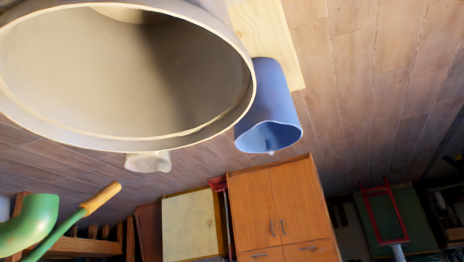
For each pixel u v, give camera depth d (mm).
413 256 3877
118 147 386
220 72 370
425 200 4386
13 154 2180
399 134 2671
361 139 2675
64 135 351
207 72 391
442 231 3763
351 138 2630
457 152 3284
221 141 2384
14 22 201
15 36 286
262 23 486
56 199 293
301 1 1274
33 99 316
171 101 409
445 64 1811
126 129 391
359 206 4214
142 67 428
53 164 2401
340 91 1932
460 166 3275
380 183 4109
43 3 197
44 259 3698
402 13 1409
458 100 2232
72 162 2409
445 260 4145
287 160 2872
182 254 3108
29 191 2856
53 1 196
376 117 2323
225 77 359
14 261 2594
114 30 433
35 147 2126
